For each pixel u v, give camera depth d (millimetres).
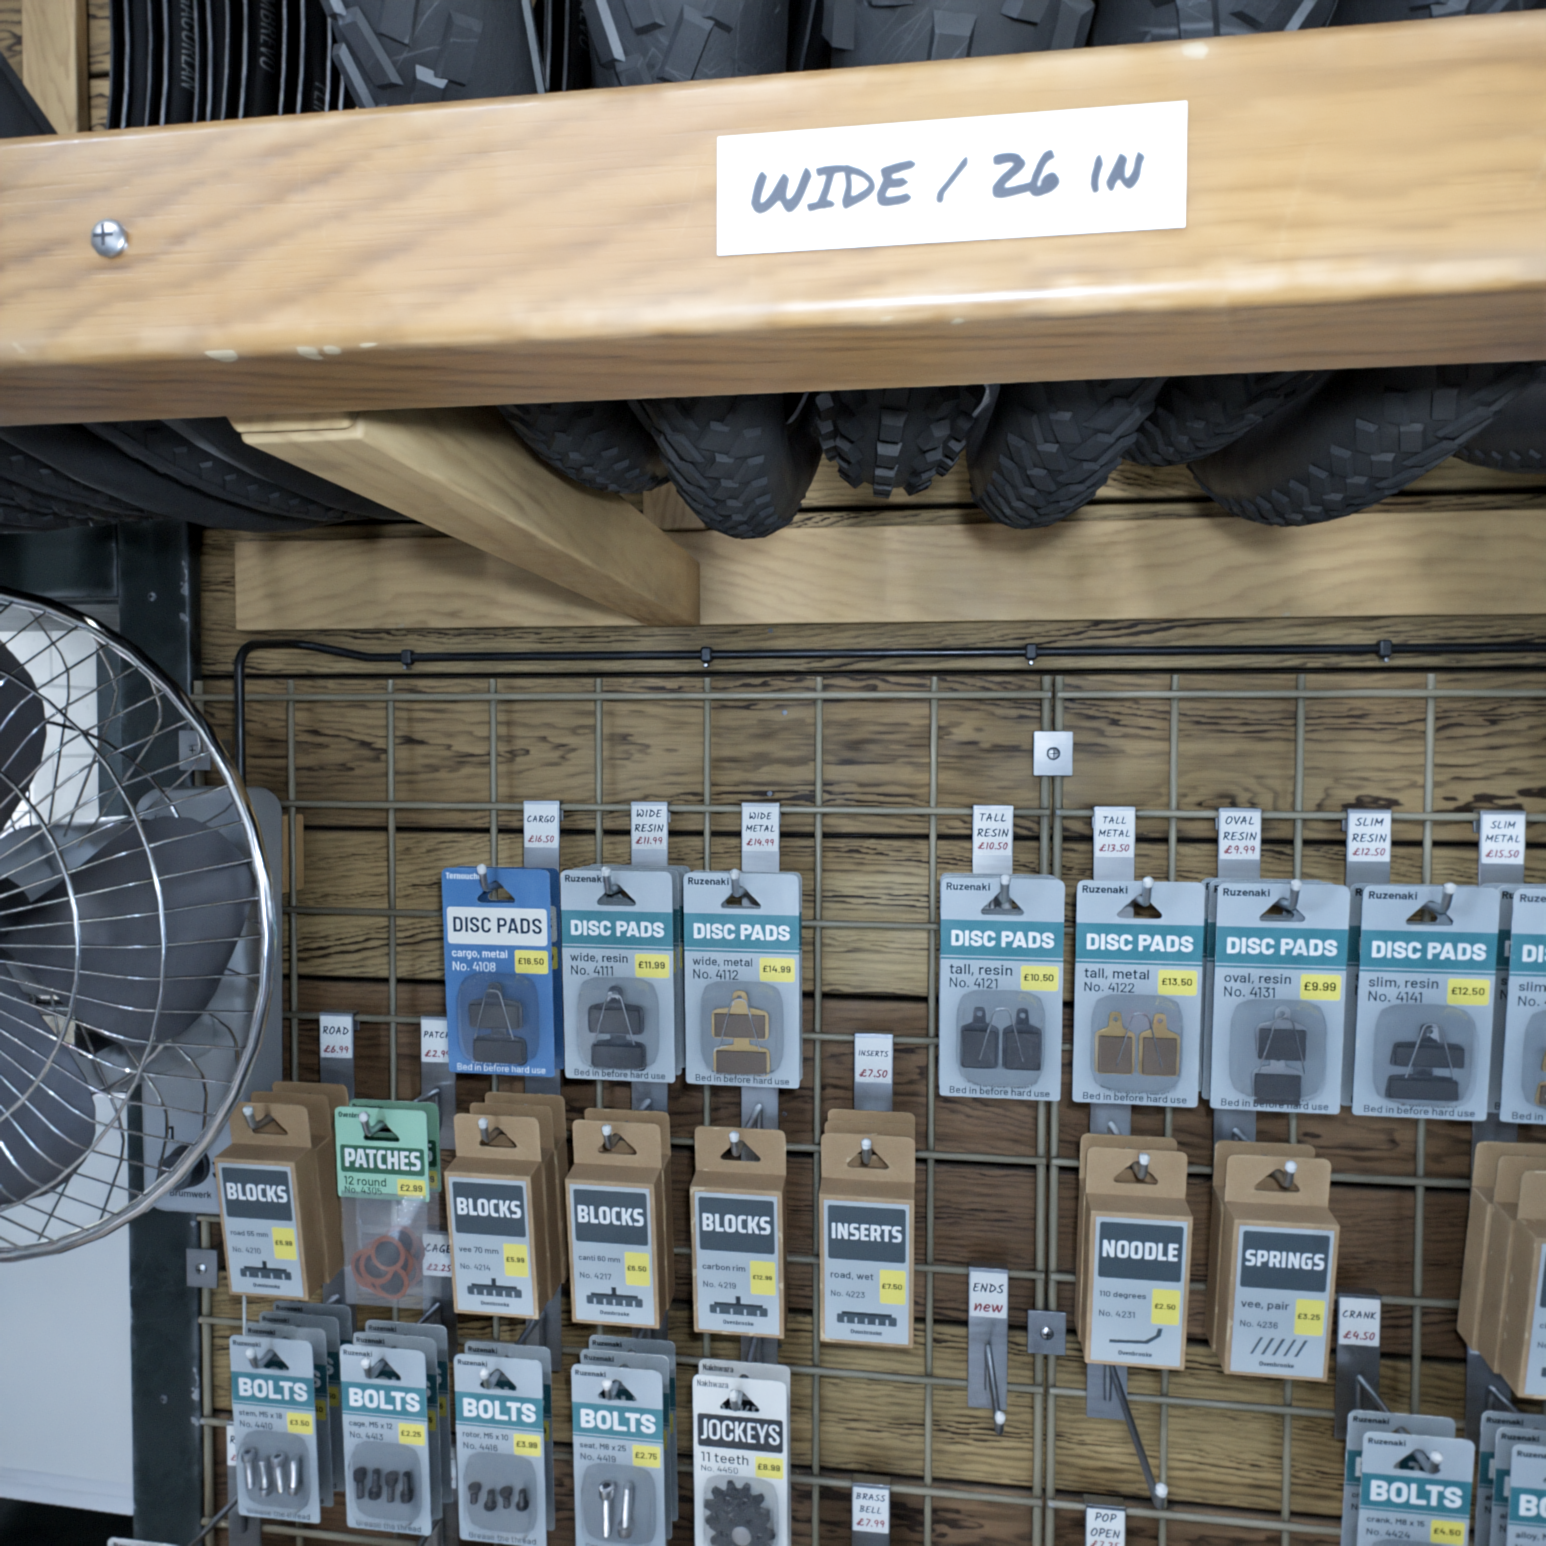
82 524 509
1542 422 401
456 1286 652
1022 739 718
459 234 210
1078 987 603
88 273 222
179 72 752
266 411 257
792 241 201
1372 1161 696
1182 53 191
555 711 762
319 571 773
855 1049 699
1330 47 188
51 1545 2456
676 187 204
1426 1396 696
